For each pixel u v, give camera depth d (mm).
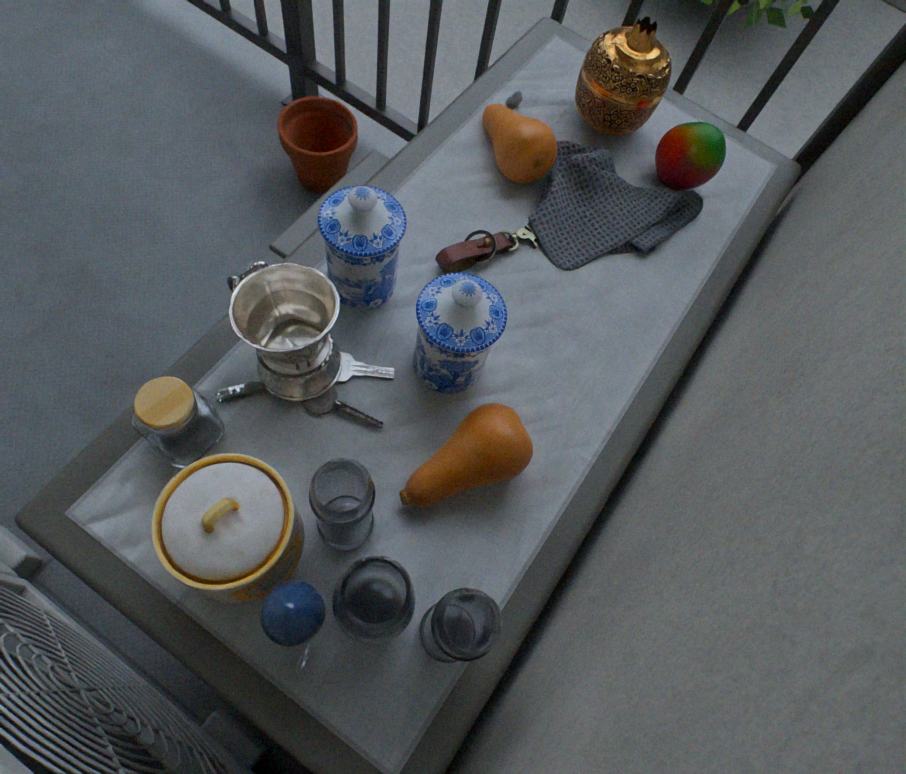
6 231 1204
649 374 643
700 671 247
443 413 594
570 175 704
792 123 2464
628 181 746
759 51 2620
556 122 770
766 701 197
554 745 343
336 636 503
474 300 496
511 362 626
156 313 1177
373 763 471
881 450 229
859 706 160
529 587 540
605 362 640
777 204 767
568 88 798
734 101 2470
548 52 820
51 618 808
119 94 1377
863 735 153
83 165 1289
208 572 431
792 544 245
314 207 686
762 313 552
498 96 775
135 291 1189
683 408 606
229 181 1321
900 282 312
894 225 375
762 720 192
